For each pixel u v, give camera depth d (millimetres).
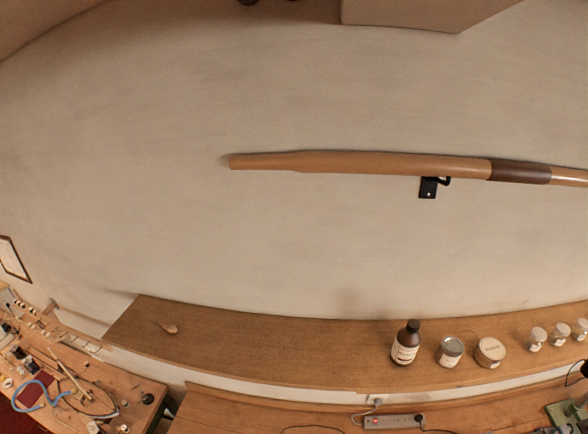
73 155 576
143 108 505
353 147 496
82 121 531
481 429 718
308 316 693
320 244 592
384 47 412
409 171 456
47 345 1082
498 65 388
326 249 596
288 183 542
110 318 869
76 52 454
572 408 588
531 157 447
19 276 921
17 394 726
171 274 695
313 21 407
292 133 499
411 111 453
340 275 622
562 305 589
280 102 476
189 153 538
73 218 671
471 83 413
